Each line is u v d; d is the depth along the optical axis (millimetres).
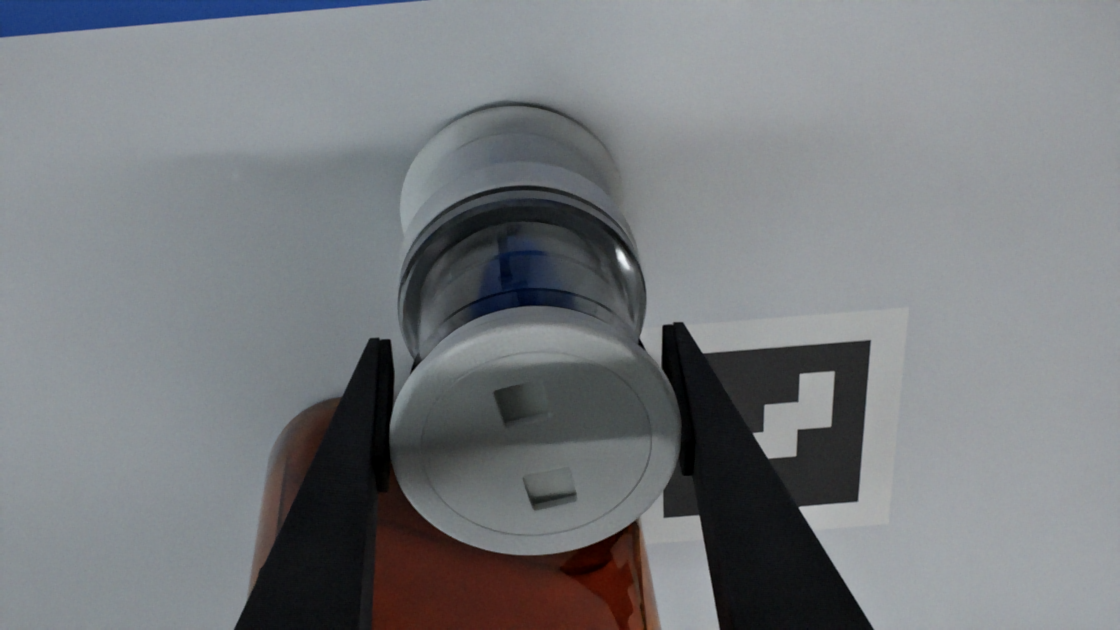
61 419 348
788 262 338
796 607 215
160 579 377
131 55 301
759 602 216
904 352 354
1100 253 343
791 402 360
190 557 373
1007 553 392
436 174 304
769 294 343
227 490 363
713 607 395
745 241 335
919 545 388
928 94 318
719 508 232
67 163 313
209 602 382
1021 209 335
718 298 342
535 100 312
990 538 389
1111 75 318
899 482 376
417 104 311
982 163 328
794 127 320
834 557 388
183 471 359
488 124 306
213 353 341
